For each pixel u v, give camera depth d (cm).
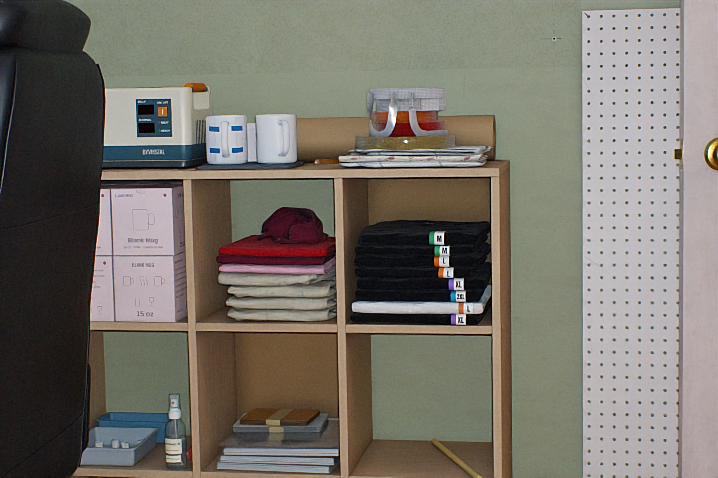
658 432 292.1
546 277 301.9
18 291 191.0
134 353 319.5
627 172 292.9
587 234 294.4
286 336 309.5
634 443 293.0
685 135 268.6
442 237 272.1
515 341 304.6
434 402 309.0
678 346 291.4
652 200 292.1
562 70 296.7
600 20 293.6
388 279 275.5
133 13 311.0
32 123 187.3
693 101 267.9
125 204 282.7
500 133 300.3
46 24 192.8
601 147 293.8
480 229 280.9
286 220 282.2
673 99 291.2
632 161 292.7
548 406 304.9
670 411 291.7
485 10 298.1
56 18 197.1
